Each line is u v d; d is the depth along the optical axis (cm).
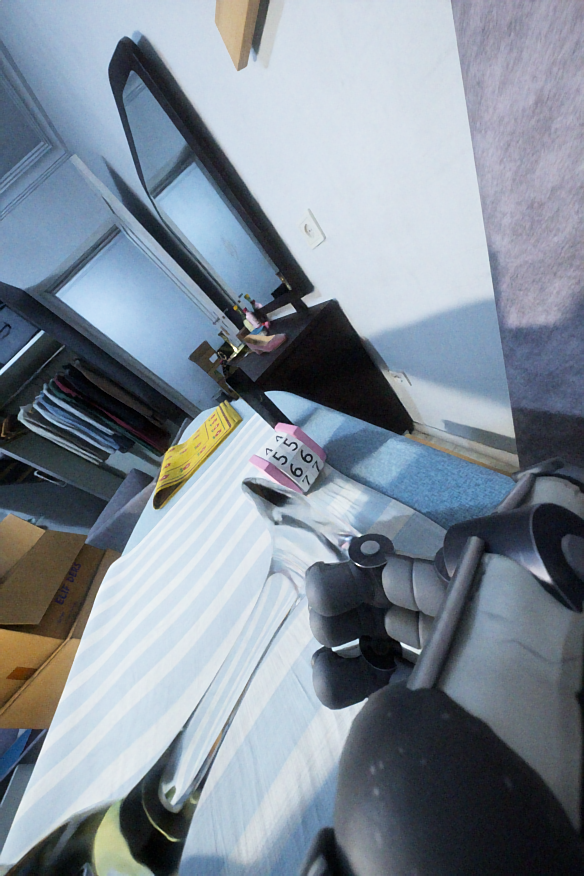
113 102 90.0
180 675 15.7
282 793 9.2
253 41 43.6
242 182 74.4
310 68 40.9
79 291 320.0
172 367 387.0
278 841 8.5
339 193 54.7
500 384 64.7
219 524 24.2
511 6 16.4
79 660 24.1
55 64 98.1
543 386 31.0
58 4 70.8
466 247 45.2
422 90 33.9
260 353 106.8
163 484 39.1
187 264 193.8
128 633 22.6
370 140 42.8
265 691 11.8
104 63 76.7
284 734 10.3
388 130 40.0
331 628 6.3
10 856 14.4
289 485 16.5
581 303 23.5
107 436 203.0
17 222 183.2
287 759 9.7
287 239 80.5
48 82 115.4
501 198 22.9
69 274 205.0
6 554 96.8
